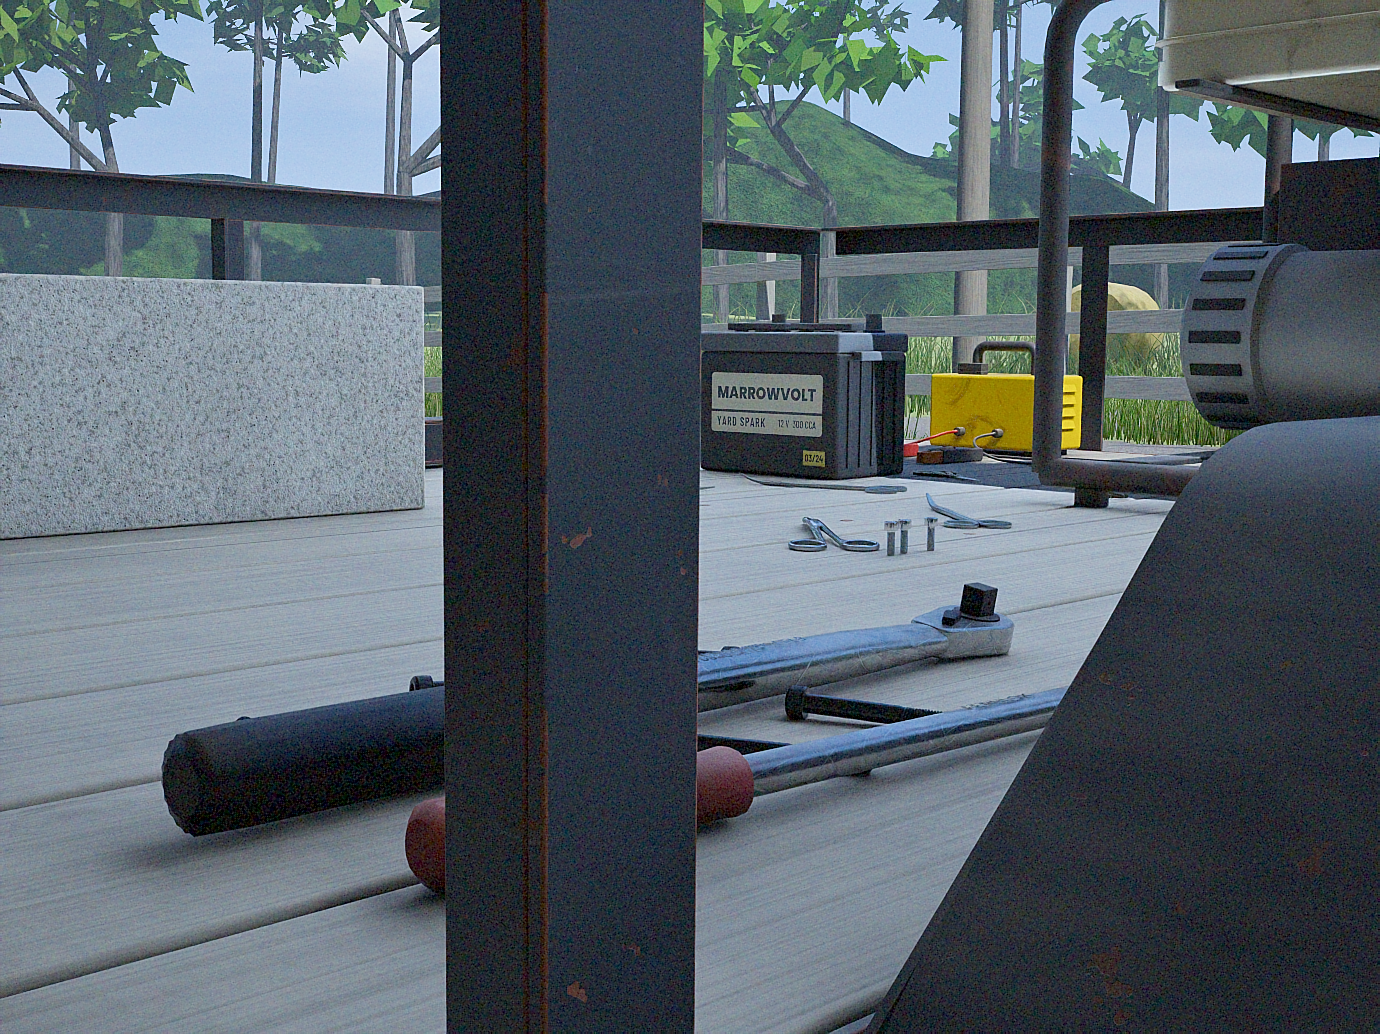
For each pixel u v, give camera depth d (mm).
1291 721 374
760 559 1169
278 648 825
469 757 318
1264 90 1534
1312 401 1594
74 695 714
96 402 1274
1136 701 399
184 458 1326
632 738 318
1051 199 1556
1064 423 2204
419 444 1472
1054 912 368
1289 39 1446
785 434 1851
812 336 1815
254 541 1243
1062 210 1556
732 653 689
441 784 580
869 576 1090
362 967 412
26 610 930
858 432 1834
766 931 440
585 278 300
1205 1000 336
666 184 313
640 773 320
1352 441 441
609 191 303
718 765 526
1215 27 1492
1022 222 2363
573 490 302
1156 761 384
